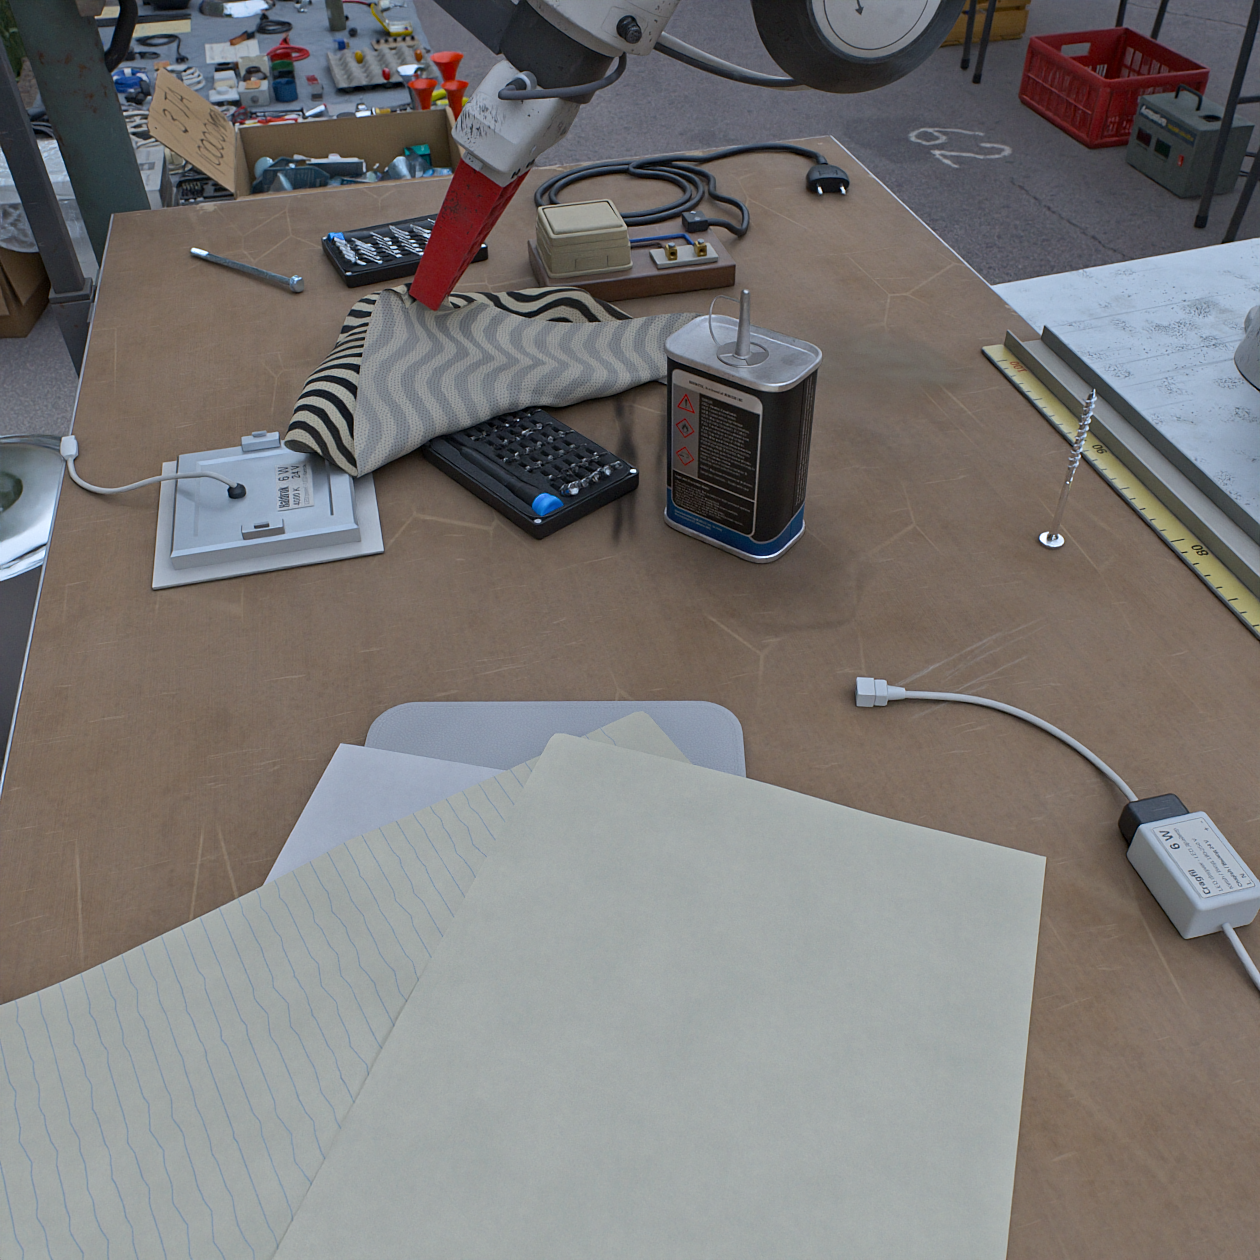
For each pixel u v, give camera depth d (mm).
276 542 633
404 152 2657
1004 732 536
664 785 510
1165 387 864
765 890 469
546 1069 414
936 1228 377
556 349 770
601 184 1022
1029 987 440
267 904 470
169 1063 422
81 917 471
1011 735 535
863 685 549
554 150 3134
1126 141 3073
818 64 552
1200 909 441
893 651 578
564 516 651
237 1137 399
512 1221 376
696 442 607
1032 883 474
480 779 516
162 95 2336
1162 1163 392
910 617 596
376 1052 421
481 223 684
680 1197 381
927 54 563
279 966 448
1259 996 436
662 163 1041
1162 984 441
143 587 624
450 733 537
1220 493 651
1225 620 590
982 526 651
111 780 524
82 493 689
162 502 676
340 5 3929
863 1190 385
